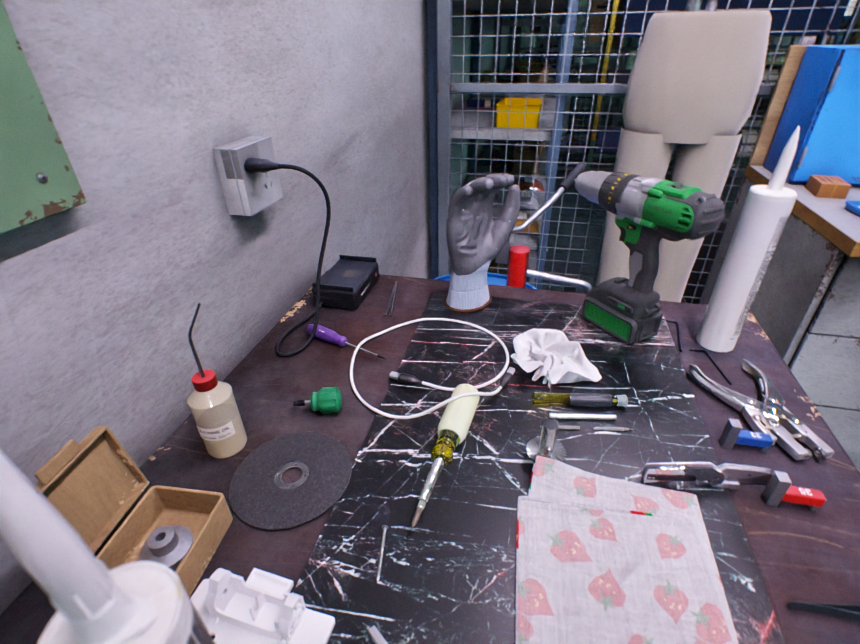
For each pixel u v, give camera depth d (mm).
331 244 957
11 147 346
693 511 438
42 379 406
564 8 2098
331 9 845
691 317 738
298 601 356
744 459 495
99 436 388
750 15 991
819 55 1099
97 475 392
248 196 610
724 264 615
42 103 364
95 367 455
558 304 774
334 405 550
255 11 635
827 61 1064
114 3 433
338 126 928
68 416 433
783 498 439
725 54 1022
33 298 391
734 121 1101
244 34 618
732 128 1116
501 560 402
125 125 458
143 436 524
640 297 644
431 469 461
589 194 662
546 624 355
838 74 1028
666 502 446
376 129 1137
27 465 401
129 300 486
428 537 422
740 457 497
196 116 549
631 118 1171
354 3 937
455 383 605
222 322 639
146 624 174
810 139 1103
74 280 424
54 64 387
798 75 1183
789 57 1188
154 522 435
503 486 467
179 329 561
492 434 528
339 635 354
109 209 451
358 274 806
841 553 406
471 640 350
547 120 1748
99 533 388
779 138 1243
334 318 751
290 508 448
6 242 366
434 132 1599
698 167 1168
